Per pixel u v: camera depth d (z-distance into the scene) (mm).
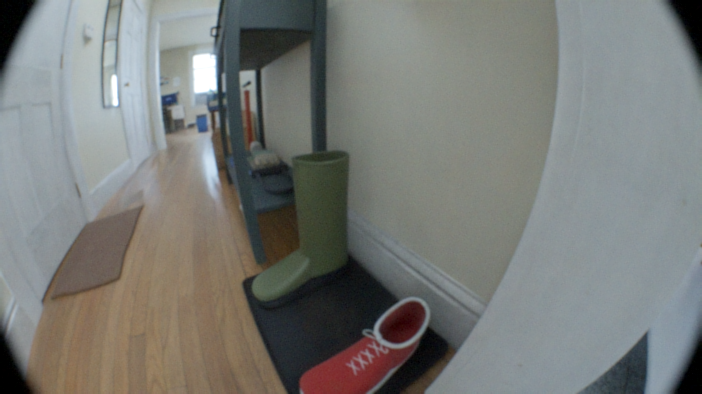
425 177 412
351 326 473
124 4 823
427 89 353
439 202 397
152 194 1131
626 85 53
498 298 181
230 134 481
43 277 253
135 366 262
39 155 301
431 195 410
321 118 603
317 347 419
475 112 293
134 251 627
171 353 333
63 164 514
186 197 1094
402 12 332
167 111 4916
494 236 314
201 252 684
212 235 783
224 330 430
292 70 807
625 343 60
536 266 141
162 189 1205
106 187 1026
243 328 445
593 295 95
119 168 1293
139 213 893
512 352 162
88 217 745
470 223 349
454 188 363
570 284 114
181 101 5060
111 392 167
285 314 495
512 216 281
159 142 2607
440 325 430
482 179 314
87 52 556
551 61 172
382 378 313
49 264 317
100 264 503
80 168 682
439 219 406
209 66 5245
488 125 282
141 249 646
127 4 873
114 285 451
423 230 447
